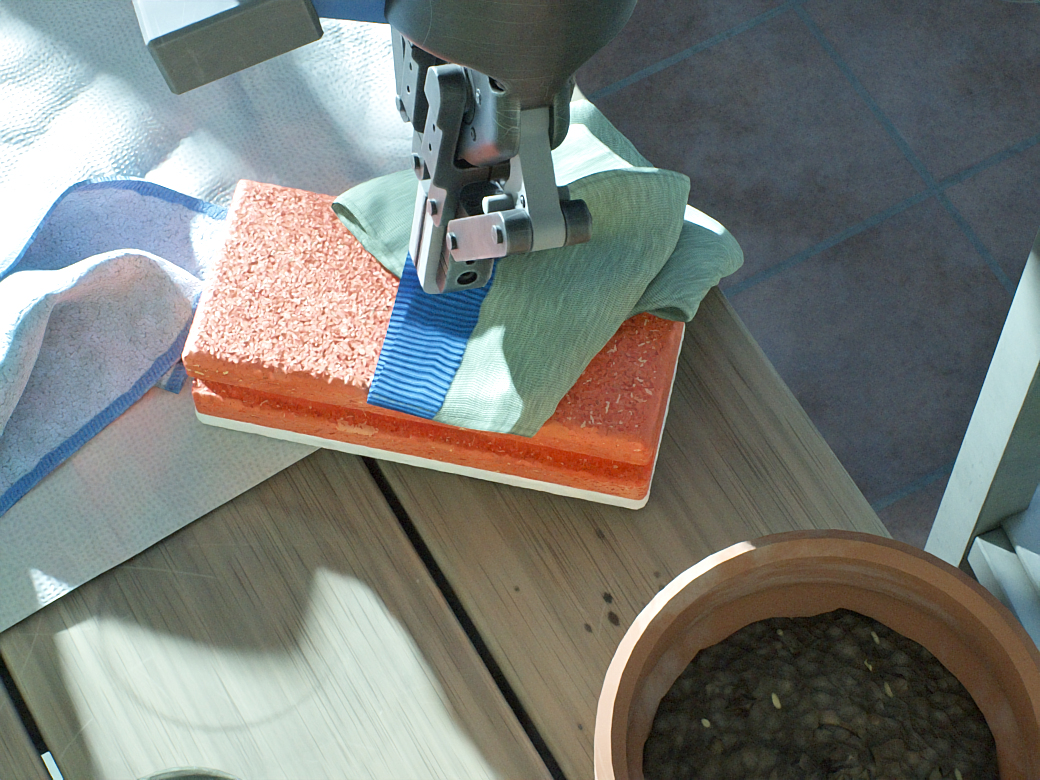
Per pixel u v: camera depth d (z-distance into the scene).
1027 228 1.844
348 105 0.864
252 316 0.772
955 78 1.908
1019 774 0.653
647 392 0.760
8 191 0.847
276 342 0.768
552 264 0.769
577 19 0.626
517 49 0.629
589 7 0.625
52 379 0.810
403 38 0.721
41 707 0.763
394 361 0.761
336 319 0.772
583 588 0.781
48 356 0.813
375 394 0.758
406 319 0.765
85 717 0.761
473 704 0.763
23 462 0.796
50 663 0.770
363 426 0.785
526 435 0.746
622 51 1.920
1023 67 1.912
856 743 0.655
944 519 1.541
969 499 1.483
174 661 0.770
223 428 0.805
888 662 0.669
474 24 0.623
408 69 0.700
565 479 0.782
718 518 0.792
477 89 0.658
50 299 0.786
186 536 0.790
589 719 0.760
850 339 1.801
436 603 0.779
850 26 1.931
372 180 0.792
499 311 0.765
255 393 0.790
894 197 1.857
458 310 0.765
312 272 0.780
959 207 1.853
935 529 1.565
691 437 0.805
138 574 0.784
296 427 0.792
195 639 0.773
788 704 0.662
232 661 0.770
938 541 1.567
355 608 0.778
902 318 1.809
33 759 0.755
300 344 0.768
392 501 0.809
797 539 0.659
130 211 0.838
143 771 0.753
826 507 0.793
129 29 0.879
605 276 0.761
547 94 0.646
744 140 1.881
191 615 0.777
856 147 1.878
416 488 0.797
